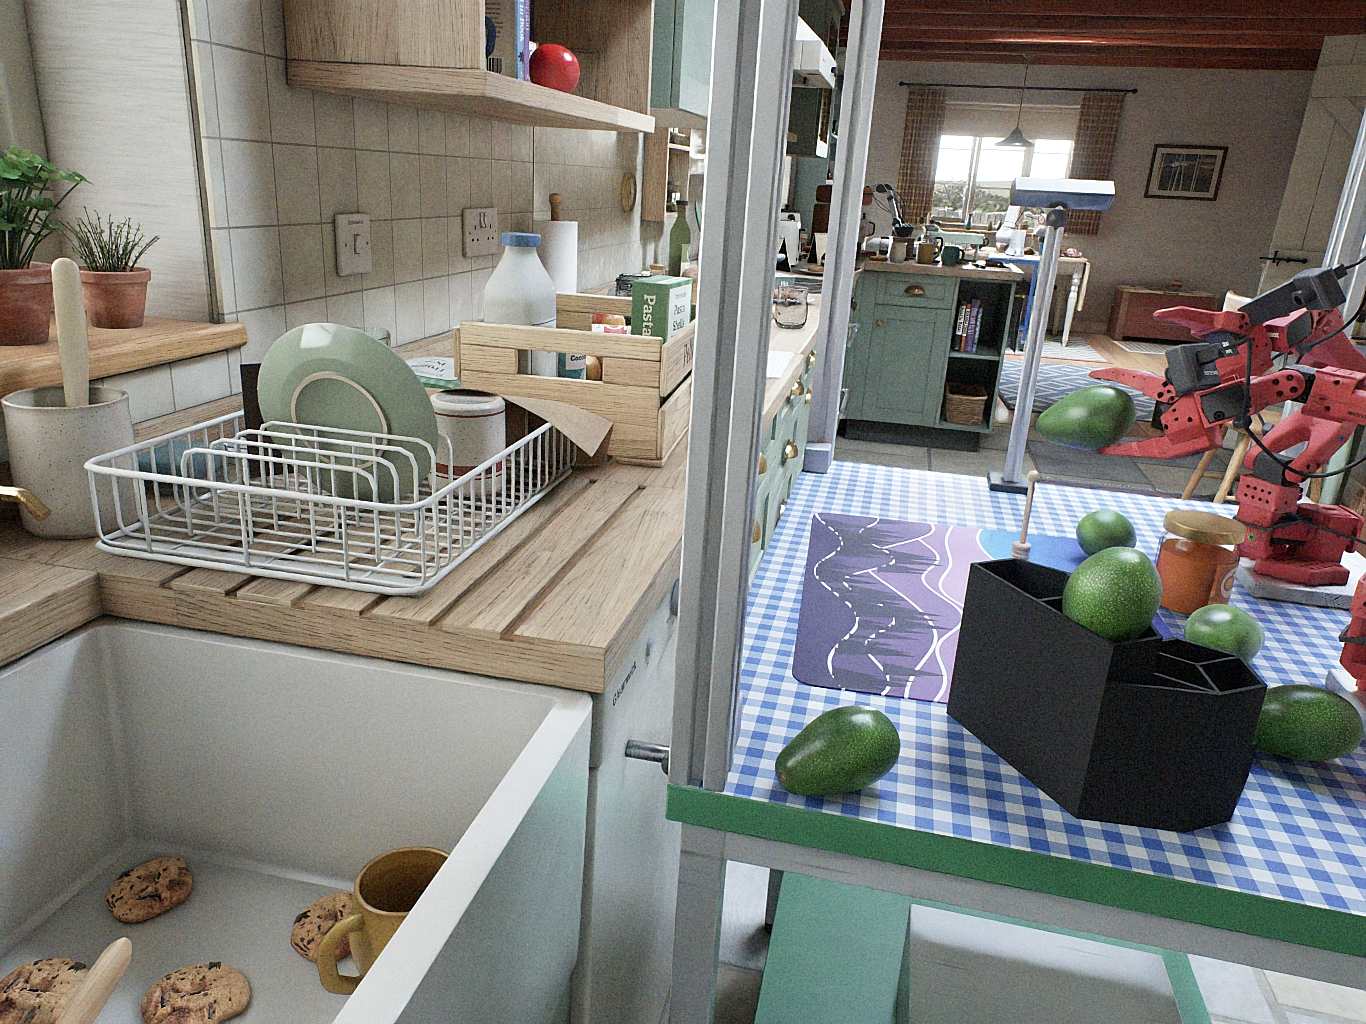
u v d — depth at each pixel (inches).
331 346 36.13
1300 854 25.87
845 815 26.19
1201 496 179.30
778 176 22.63
